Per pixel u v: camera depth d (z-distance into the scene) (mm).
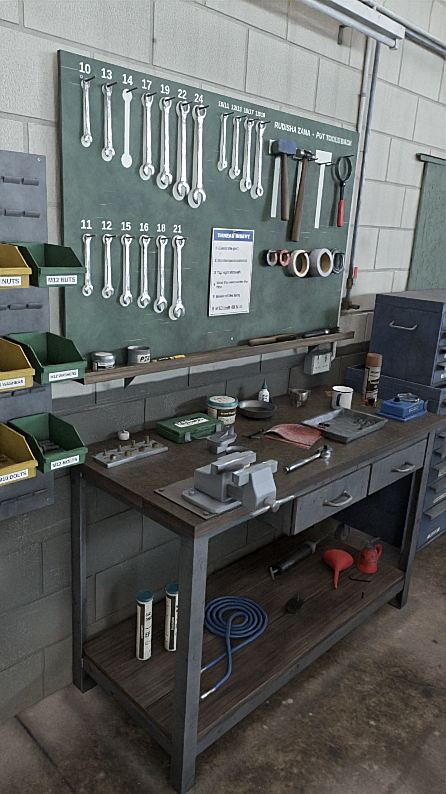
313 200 2327
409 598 2652
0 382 1377
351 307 2669
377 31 2201
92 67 1542
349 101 2401
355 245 2609
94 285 1701
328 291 2549
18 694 1907
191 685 1591
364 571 2544
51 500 1800
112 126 1623
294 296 2386
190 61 1802
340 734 1919
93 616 2065
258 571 2505
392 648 2328
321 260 2437
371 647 2326
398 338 2636
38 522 1804
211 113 1859
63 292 1643
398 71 2598
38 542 1824
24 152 1509
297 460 1773
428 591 2713
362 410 2385
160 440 1932
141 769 1758
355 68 2382
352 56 2348
